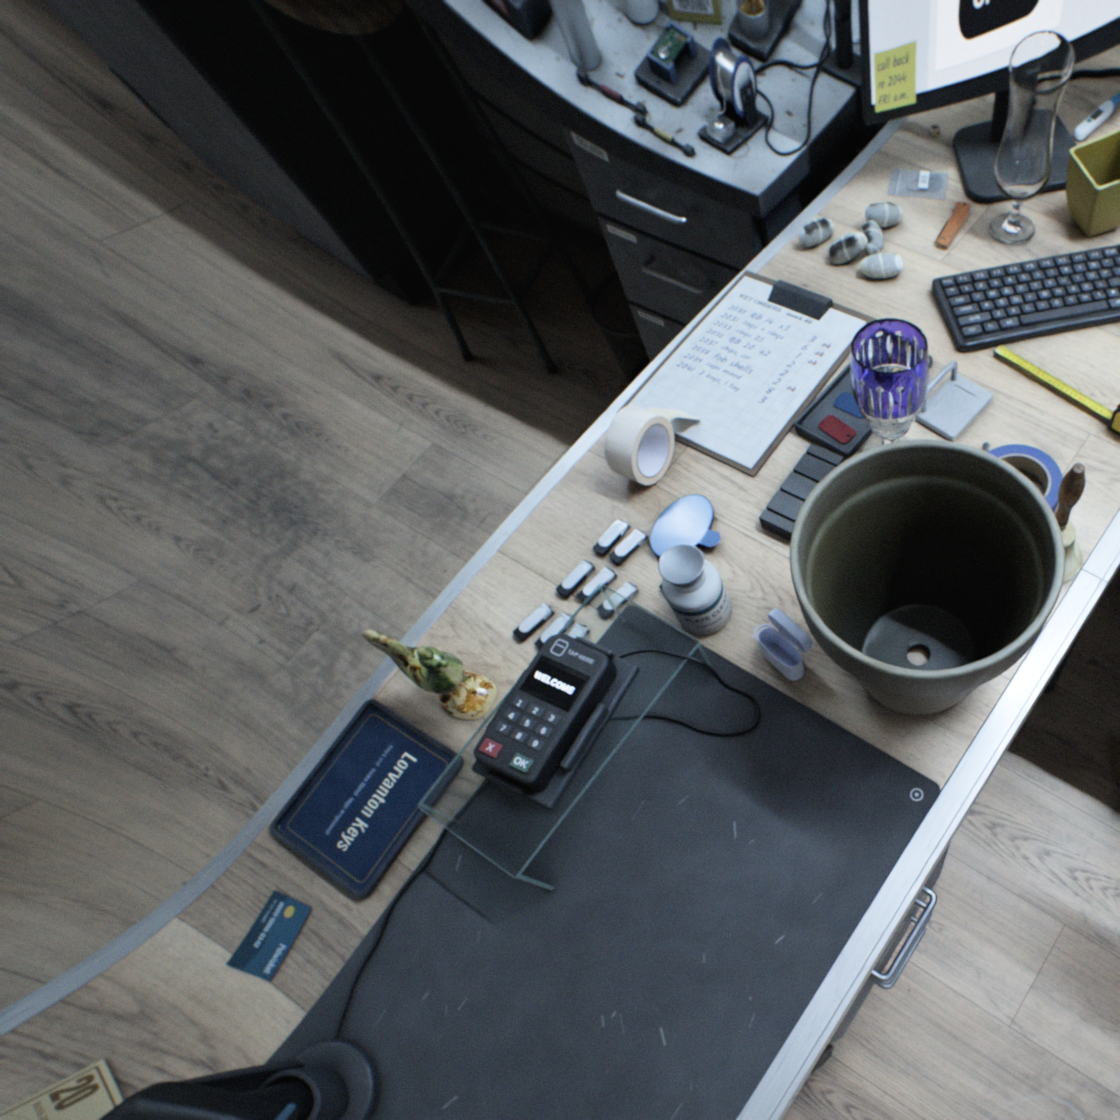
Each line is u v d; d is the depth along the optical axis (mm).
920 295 1034
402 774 823
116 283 2162
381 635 741
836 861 783
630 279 1415
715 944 760
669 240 1262
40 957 1601
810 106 1111
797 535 661
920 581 839
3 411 2025
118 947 778
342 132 1662
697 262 1274
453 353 2117
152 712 1774
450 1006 747
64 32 2358
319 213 1939
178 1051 743
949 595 845
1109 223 1046
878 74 971
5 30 2339
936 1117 1455
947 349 1000
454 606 896
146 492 1971
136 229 2216
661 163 1103
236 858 805
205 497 1970
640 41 1155
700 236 1214
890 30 944
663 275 1302
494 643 878
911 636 854
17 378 2056
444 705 839
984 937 1559
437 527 1920
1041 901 1579
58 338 2099
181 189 2265
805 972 749
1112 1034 1494
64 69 2329
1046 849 1614
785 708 840
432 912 777
